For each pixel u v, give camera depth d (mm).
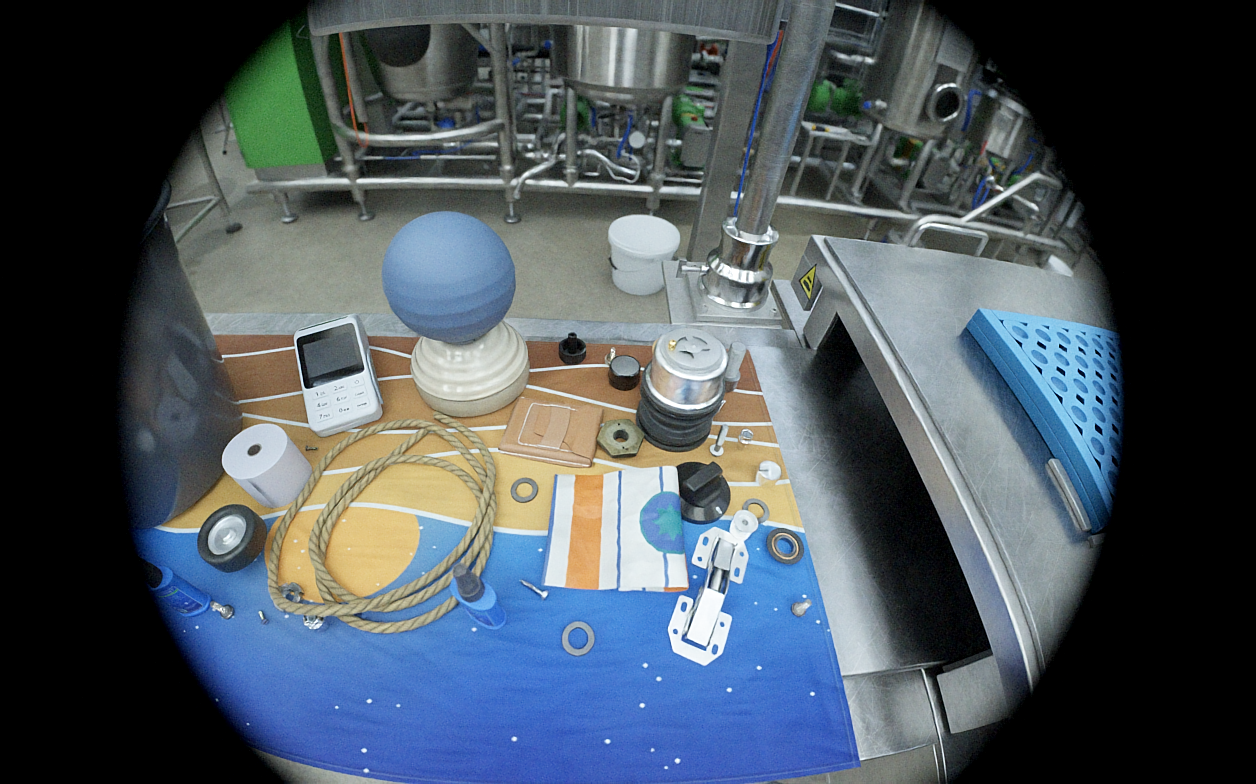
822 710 333
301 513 410
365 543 398
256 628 336
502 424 500
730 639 369
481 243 396
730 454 496
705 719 327
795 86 476
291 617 347
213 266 2086
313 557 367
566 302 2040
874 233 2786
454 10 461
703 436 489
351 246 2244
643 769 302
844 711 333
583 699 332
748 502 454
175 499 365
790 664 357
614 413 523
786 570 412
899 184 3481
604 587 387
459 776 289
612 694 335
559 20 479
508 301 434
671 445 487
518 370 506
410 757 293
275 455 385
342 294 1975
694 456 491
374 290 2007
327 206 2530
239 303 1897
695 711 331
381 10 450
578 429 486
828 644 369
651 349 601
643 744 313
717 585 374
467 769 292
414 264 374
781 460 496
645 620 375
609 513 427
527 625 365
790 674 352
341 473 443
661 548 395
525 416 498
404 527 412
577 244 2379
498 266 408
